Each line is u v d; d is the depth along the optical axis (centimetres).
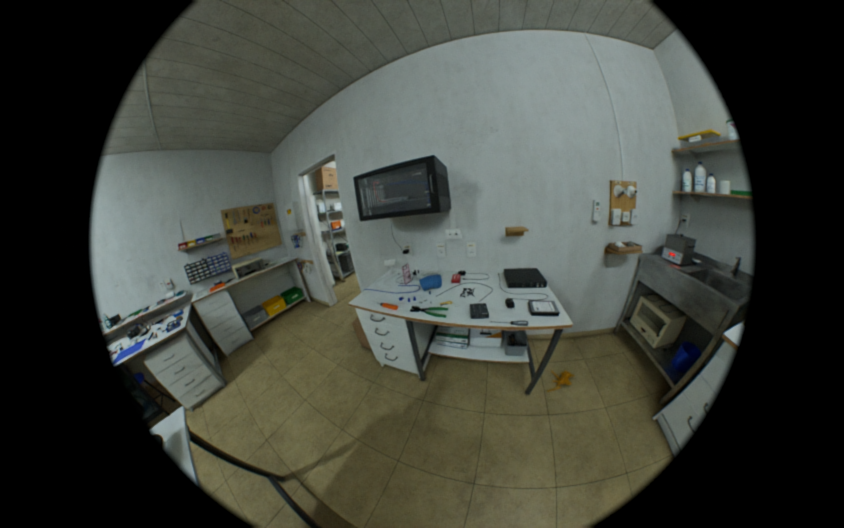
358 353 130.4
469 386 89.5
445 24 56.2
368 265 159.0
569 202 82.8
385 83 101.0
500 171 95.5
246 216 157.7
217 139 88.6
